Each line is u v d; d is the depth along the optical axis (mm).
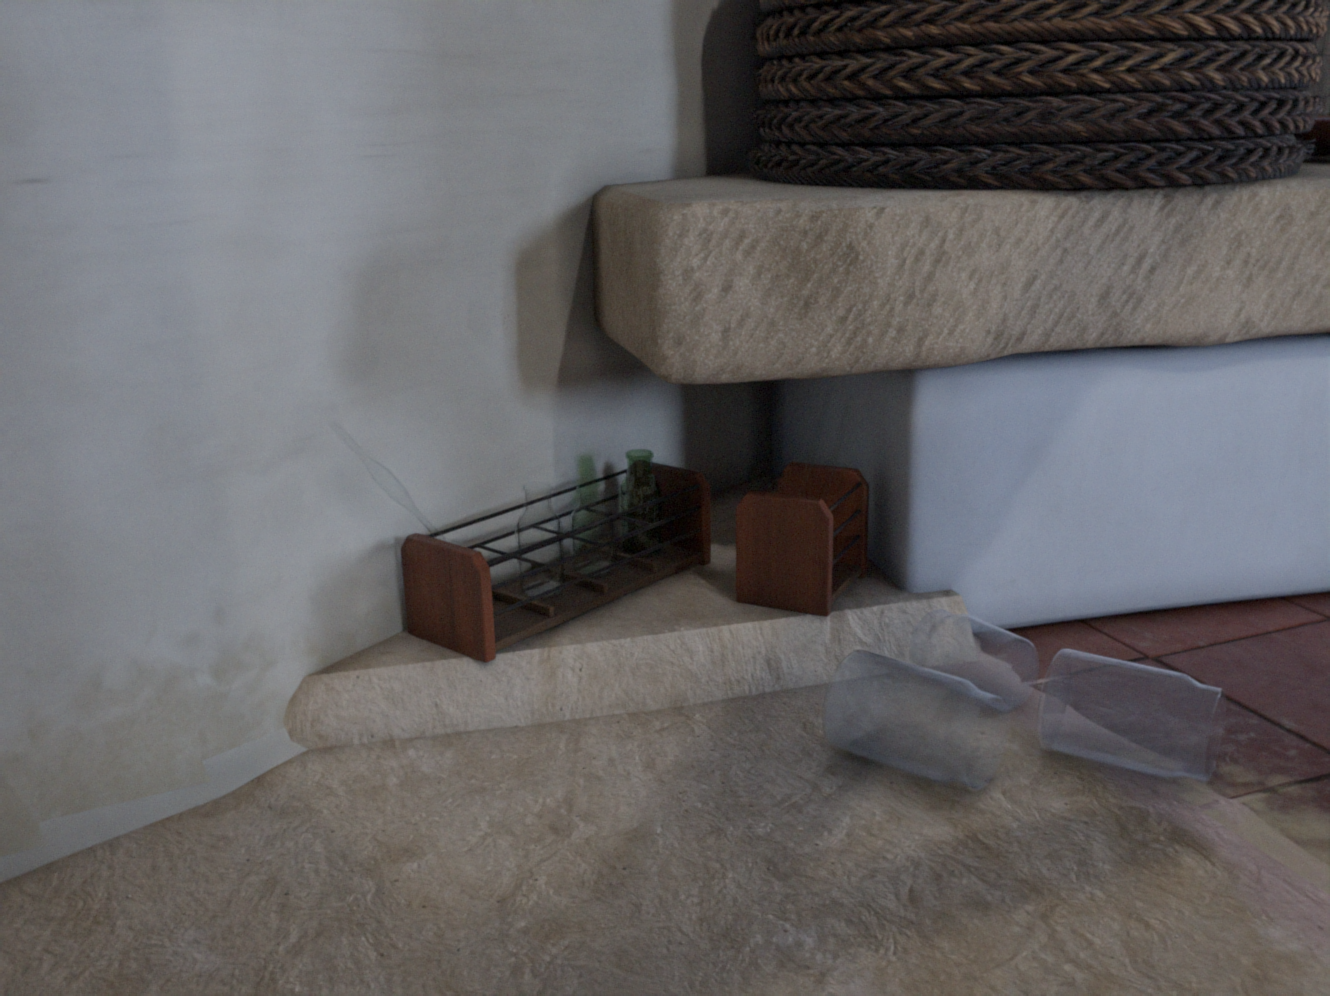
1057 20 1172
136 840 1015
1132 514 1368
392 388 1205
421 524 1264
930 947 867
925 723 1179
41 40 889
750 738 1157
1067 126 1175
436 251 1226
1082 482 1341
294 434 1115
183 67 974
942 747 1134
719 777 1091
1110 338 1261
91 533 981
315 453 1138
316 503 1147
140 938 894
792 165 1374
